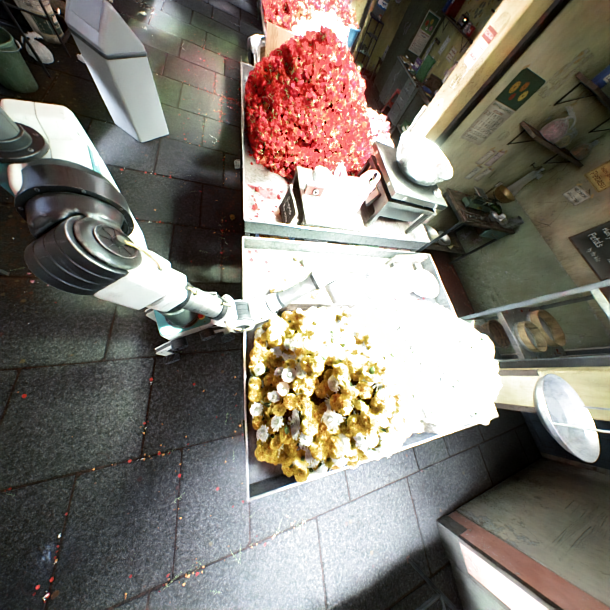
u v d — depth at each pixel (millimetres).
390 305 954
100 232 285
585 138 1840
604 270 1813
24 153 285
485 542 1345
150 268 354
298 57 1037
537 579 1105
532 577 1117
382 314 918
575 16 1117
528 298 2296
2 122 262
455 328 791
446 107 1472
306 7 1841
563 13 1101
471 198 2107
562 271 2055
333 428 487
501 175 2133
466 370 717
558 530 1363
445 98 1478
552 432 645
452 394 695
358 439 515
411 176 899
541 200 2194
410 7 3846
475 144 1764
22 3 1820
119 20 1369
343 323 812
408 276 1046
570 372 931
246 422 611
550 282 2134
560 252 2067
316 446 499
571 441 697
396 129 4449
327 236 1062
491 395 731
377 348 661
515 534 1374
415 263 1236
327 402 534
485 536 1387
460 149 1792
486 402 760
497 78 1325
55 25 1996
